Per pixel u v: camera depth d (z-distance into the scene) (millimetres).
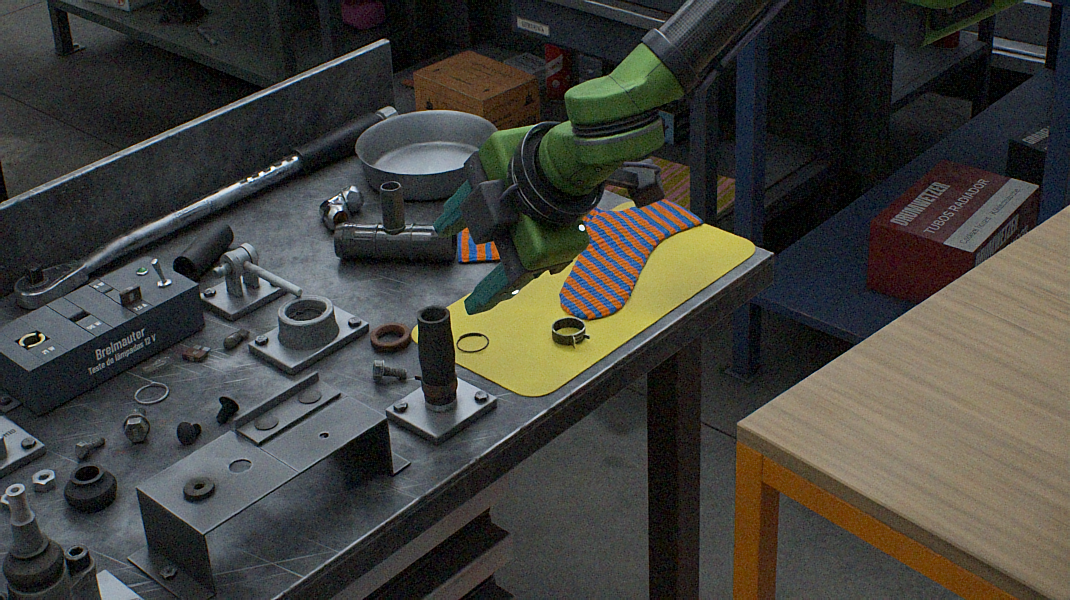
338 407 1135
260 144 1581
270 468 1074
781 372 2916
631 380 1290
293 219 1507
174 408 1235
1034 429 1158
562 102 3591
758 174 2710
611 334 1299
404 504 1117
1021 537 1053
